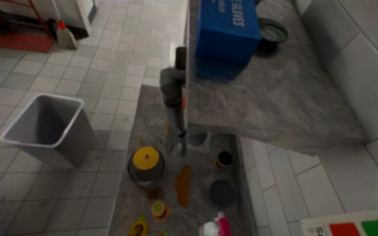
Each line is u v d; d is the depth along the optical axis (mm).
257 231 721
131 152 891
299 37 523
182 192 820
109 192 1610
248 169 817
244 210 778
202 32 360
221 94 361
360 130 369
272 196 638
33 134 1451
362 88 390
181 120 691
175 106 669
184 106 1079
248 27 384
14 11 2386
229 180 901
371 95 374
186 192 824
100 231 1469
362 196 377
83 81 2181
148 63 2533
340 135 355
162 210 734
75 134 1465
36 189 1554
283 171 590
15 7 2350
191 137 945
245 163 850
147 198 797
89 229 1466
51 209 1499
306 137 355
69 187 1589
